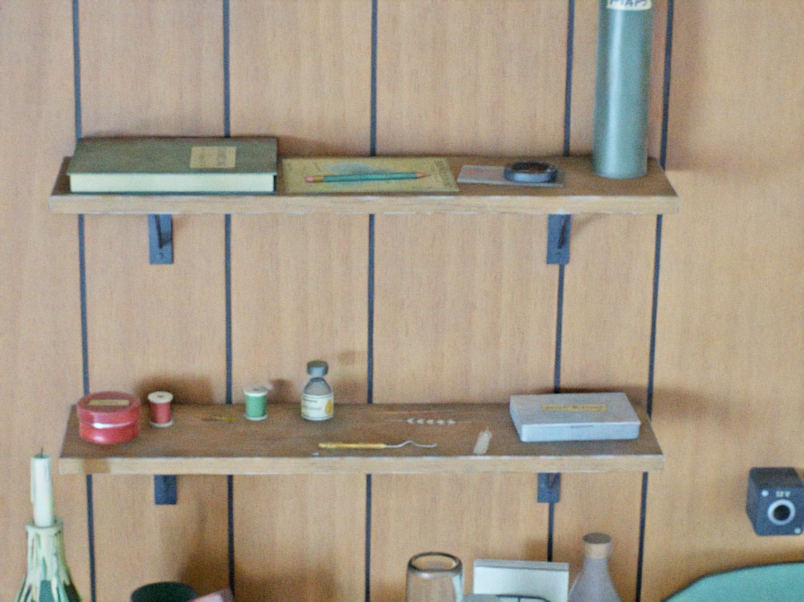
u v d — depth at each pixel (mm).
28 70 2345
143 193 2242
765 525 2492
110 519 2513
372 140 2388
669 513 2545
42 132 2367
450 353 2470
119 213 2240
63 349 2446
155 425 2407
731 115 2399
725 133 2405
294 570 2544
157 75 2354
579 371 2484
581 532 2547
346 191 2258
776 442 2523
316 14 2342
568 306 2459
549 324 2465
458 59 2365
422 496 2523
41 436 2477
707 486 2536
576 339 2472
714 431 2515
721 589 2481
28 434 2476
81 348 2447
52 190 2251
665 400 2500
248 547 2532
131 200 2236
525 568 2460
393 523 2531
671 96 2389
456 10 2348
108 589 2540
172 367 2459
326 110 2375
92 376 2458
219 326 2446
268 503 2516
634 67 2288
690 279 2456
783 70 2386
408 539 2539
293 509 2520
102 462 2324
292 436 2387
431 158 2382
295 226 2414
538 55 2368
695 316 2470
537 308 2458
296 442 2371
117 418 2350
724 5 2360
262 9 2337
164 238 2407
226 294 2435
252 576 2544
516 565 2463
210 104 2367
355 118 2380
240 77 2359
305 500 2517
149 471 2329
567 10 2354
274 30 2345
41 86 2352
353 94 2371
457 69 2368
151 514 2513
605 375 2487
